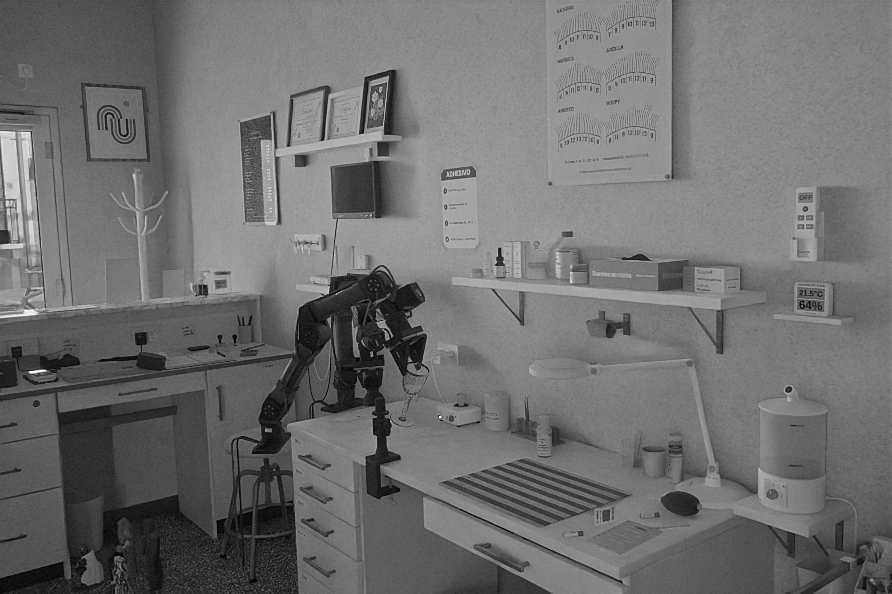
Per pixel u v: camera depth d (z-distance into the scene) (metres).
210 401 3.514
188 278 4.811
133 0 4.842
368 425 2.568
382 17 2.943
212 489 3.566
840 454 1.713
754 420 1.870
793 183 1.745
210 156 4.371
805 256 1.713
